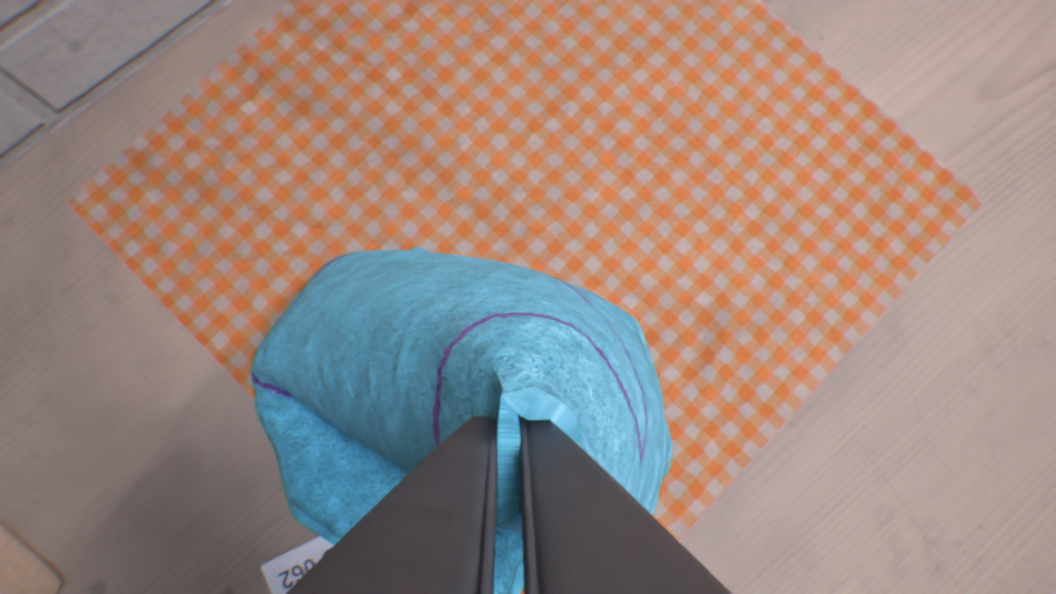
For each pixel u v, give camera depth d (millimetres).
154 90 449
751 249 443
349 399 278
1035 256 448
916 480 425
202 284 431
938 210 450
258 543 410
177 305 428
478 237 439
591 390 190
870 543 419
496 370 158
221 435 418
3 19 365
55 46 400
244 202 439
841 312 438
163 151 442
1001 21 472
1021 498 425
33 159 440
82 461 414
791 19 468
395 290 291
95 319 427
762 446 425
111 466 414
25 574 400
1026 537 422
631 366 297
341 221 439
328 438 405
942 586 416
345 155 445
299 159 444
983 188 454
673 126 454
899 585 416
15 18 369
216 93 449
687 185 448
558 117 453
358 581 94
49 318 426
